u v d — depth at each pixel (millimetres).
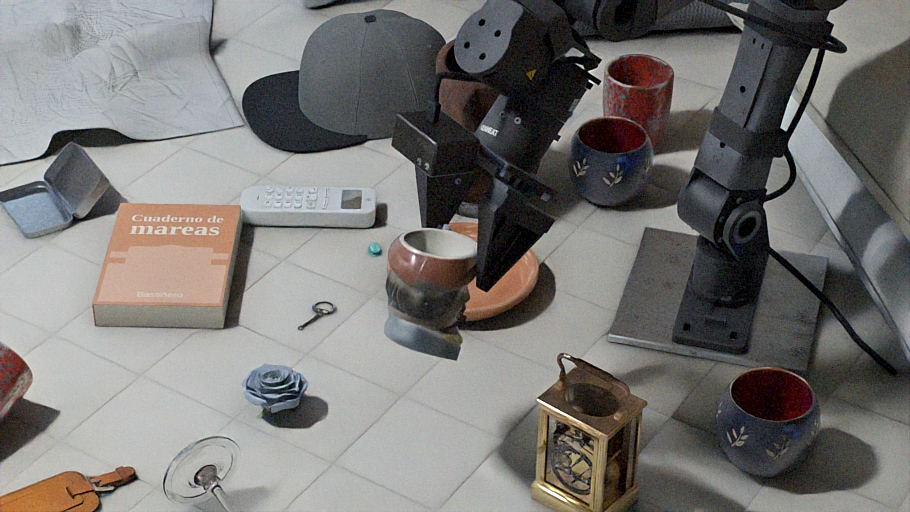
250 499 1713
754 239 1873
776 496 1724
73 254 2018
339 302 1955
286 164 2167
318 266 2006
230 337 1905
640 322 1917
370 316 1936
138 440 1776
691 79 2334
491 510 1705
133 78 2300
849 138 1864
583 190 2085
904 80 1853
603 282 1989
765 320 1922
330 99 2195
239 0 2488
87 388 1837
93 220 2071
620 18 1632
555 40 1583
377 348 1893
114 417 1803
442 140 1569
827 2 1753
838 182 1990
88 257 2014
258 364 1871
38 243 2034
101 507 1702
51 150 2185
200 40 2342
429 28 2239
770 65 1785
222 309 1905
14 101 2265
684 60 2373
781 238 2058
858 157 1847
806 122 2084
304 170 2157
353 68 2175
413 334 1637
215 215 2028
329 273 1996
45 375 1853
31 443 1771
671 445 1780
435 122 1598
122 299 1905
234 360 1875
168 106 2260
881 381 1860
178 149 2190
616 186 2064
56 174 2126
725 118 1830
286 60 2361
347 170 2158
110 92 2281
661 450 1774
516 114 1619
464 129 1598
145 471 1742
